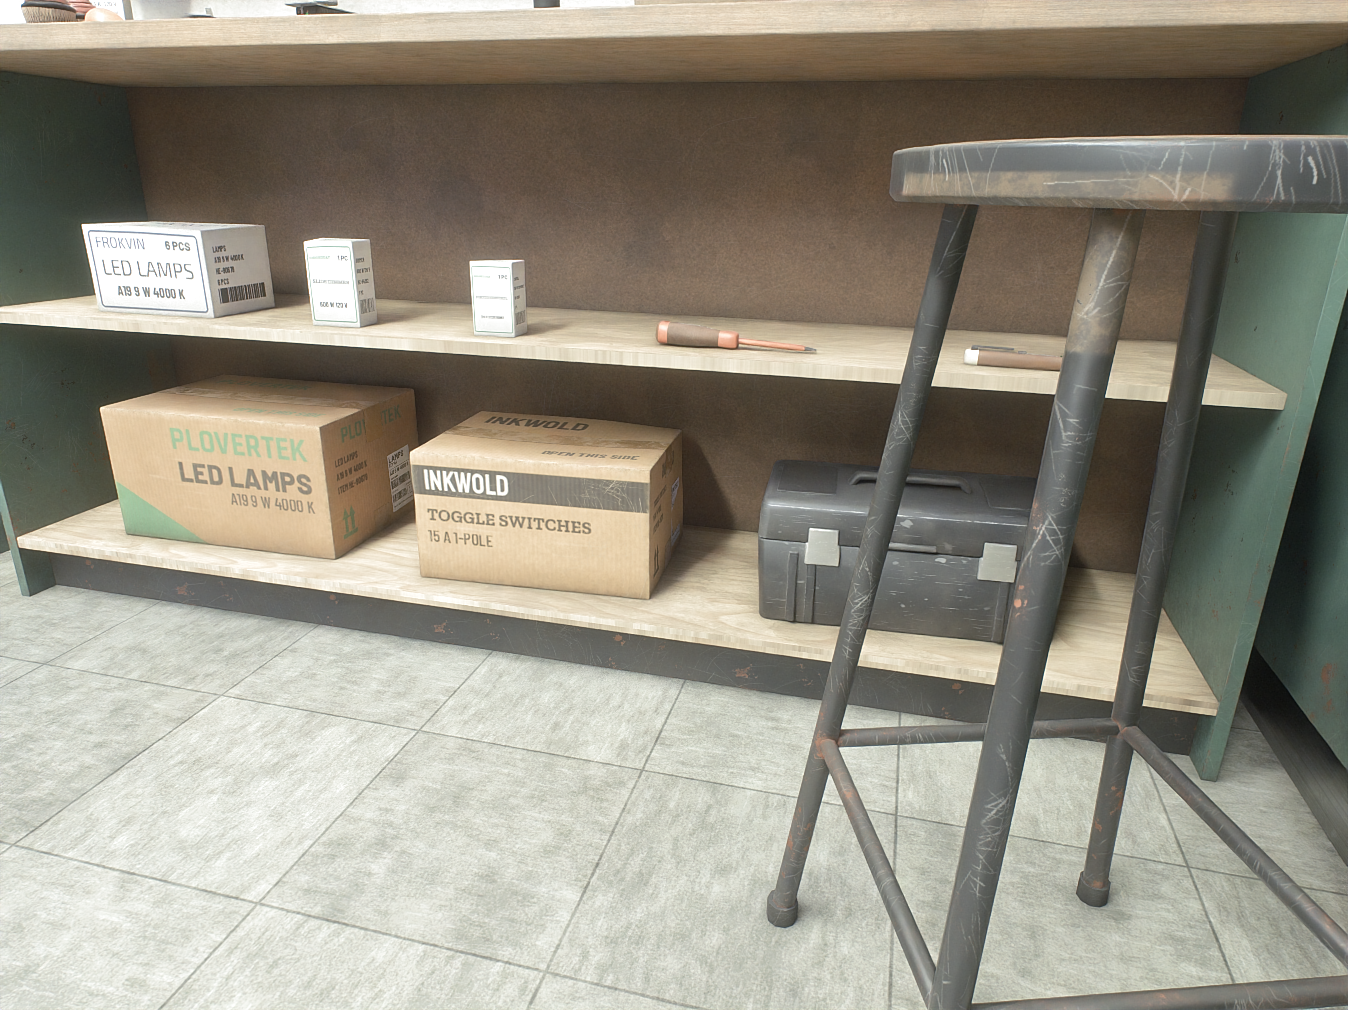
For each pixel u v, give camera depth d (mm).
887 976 799
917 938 557
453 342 1172
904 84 1260
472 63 1172
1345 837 949
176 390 1519
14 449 1435
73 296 1510
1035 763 1103
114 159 1560
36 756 1079
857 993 782
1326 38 871
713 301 1428
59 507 1524
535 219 1458
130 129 1585
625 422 1534
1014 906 881
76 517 1545
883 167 1301
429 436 1641
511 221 1469
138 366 1653
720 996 776
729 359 1087
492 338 1191
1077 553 1412
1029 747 1135
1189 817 1013
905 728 775
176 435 1382
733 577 1358
